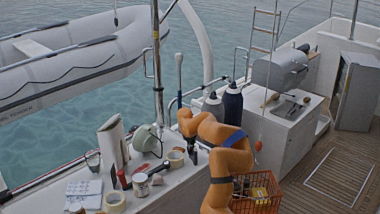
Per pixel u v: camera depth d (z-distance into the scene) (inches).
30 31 123.64
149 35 118.76
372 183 102.47
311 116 107.13
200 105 199.38
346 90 125.25
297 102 107.89
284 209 94.54
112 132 55.32
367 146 123.43
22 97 82.79
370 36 165.77
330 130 135.55
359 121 130.49
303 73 104.51
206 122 47.47
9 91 79.98
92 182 57.84
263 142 102.96
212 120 49.86
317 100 109.36
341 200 96.35
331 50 154.82
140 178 54.13
